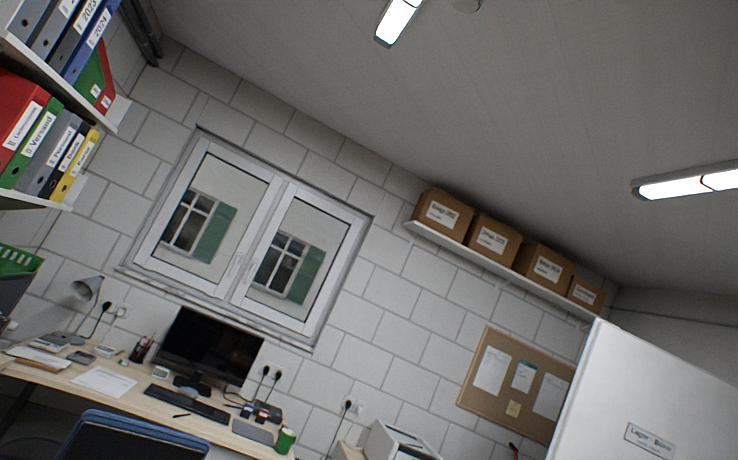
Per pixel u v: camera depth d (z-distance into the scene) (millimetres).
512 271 3029
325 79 2365
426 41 1697
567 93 1630
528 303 3321
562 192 2405
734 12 1153
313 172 2970
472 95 1900
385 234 3076
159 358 2696
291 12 1919
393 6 1500
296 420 2875
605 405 2272
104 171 2669
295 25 2002
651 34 1264
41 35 1312
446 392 3131
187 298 2720
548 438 3291
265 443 2244
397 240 3096
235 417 2413
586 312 3154
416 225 2907
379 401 3011
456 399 3146
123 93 2645
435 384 3115
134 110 2724
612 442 2264
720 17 1170
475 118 2066
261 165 2963
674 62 1322
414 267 3116
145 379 2369
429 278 3140
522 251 3208
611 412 2275
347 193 3022
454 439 3129
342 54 2052
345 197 3017
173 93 2782
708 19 1181
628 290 3421
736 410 2401
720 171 1647
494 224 3032
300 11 1882
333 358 2950
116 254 2664
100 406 2546
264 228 2949
